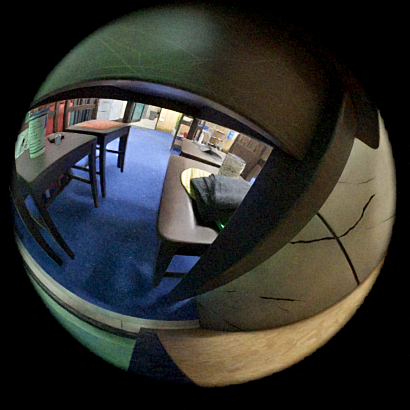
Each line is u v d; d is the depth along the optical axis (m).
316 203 0.070
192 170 0.443
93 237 0.437
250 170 0.605
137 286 0.379
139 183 0.963
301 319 0.069
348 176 0.087
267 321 0.125
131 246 0.527
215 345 0.095
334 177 0.058
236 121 0.209
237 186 0.306
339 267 0.066
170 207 0.251
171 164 0.424
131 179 0.958
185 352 0.067
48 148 0.158
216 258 0.141
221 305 0.273
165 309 0.341
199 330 0.245
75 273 0.235
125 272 0.404
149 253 0.546
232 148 1.005
